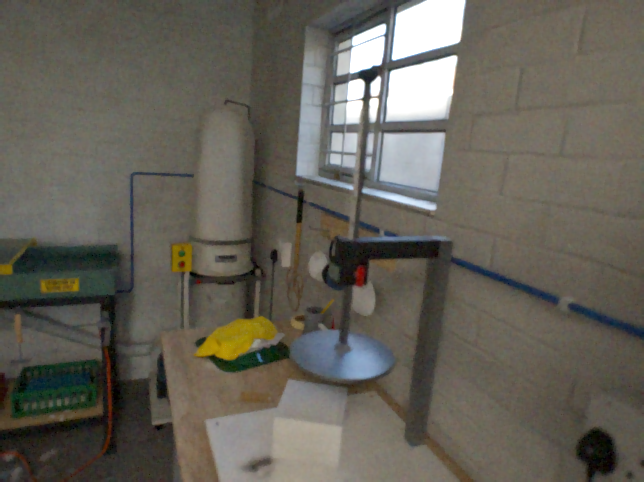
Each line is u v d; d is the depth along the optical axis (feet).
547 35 2.595
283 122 7.094
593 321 2.352
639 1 2.125
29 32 7.413
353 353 2.905
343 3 5.113
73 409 7.185
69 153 8.027
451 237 3.391
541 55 2.634
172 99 8.505
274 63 7.509
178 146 8.734
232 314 7.959
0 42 7.292
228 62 8.758
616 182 2.234
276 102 7.425
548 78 2.592
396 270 4.100
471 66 3.176
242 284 8.051
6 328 8.246
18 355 8.426
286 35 6.920
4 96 7.470
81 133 8.032
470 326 3.209
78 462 6.937
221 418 3.514
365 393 4.043
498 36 2.940
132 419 8.083
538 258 2.667
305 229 6.238
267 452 3.168
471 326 3.199
